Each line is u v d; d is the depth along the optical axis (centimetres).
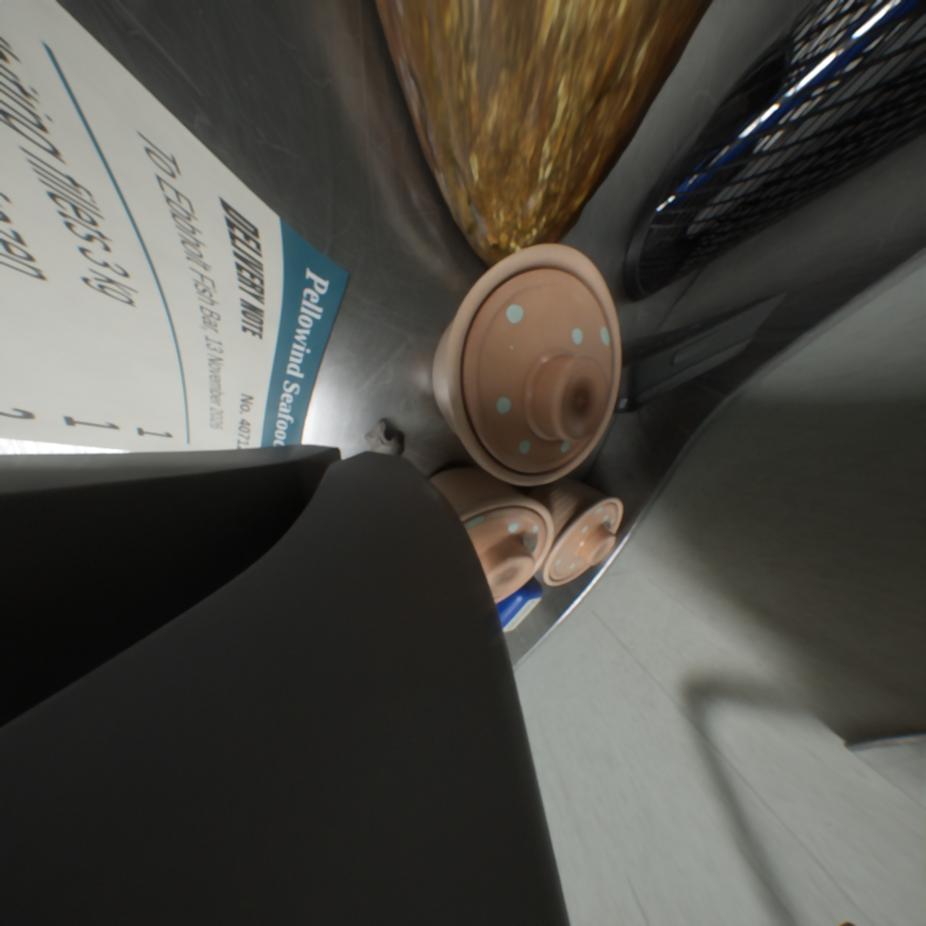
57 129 7.1
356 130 8.3
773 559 13.7
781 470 14.2
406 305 11.3
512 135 6.8
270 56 7.6
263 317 8.9
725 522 15.1
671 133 13.3
